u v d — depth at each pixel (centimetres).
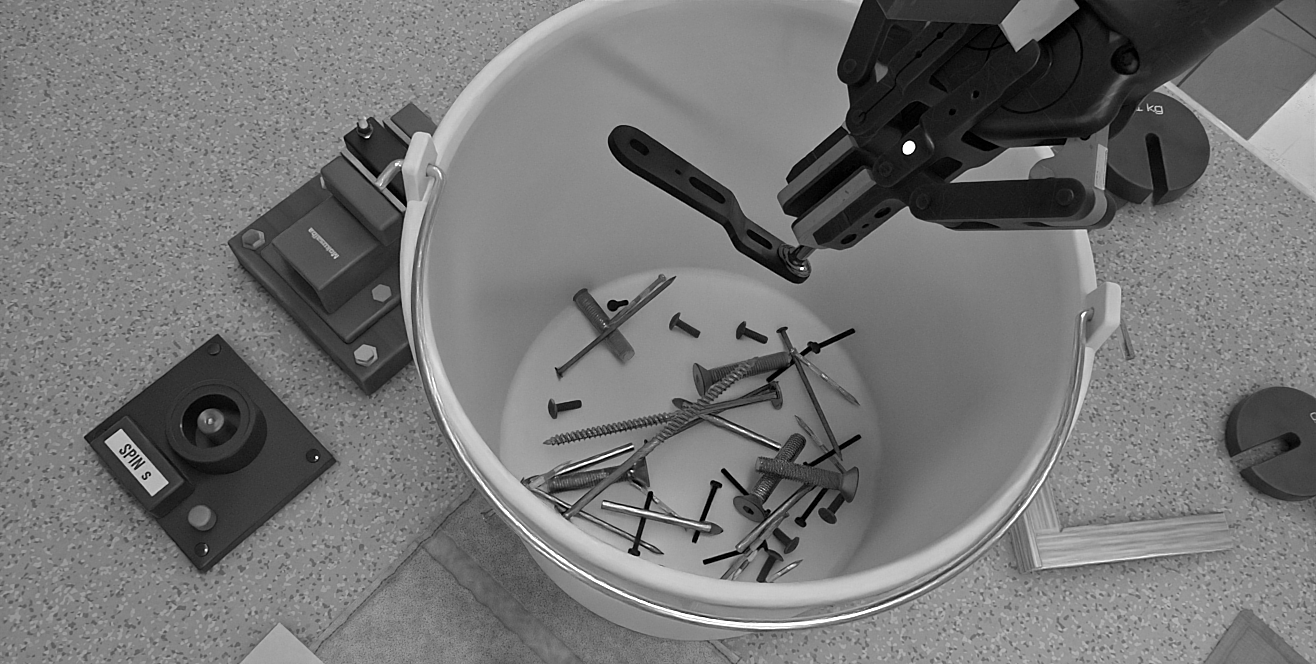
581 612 70.3
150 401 72.3
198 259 77.6
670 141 65.7
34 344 74.3
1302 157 107.2
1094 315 48.1
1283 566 75.4
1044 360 52.3
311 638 68.7
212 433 69.1
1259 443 77.0
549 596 70.6
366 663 68.2
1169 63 32.5
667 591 43.2
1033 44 33.7
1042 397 50.7
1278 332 82.1
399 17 86.4
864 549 69.6
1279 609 74.2
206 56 83.8
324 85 83.6
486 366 66.6
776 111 63.3
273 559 70.3
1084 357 47.7
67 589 68.7
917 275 66.1
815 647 70.9
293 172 80.7
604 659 69.4
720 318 78.4
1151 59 32.2
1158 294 82.5
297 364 75.3
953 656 71.4
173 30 84.4
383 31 85.8
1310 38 195.8
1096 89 33.1
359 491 72.3
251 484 70.8
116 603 68.6
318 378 75.0
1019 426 52.2
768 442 74.4
